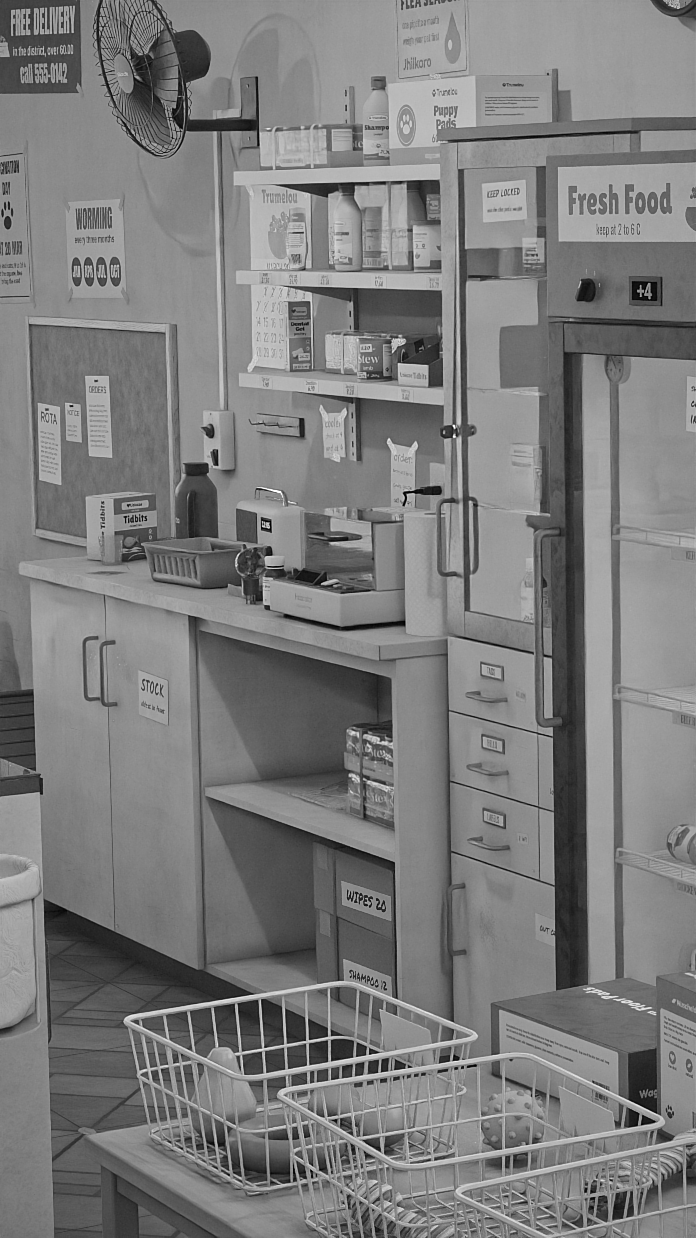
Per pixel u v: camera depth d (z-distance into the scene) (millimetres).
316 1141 3074
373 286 6346
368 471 6908
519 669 5732
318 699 6833
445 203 5826
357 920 6316
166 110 7648
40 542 8555
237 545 6950
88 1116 5999
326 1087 2949
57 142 8235
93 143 8037
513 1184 3047
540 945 5747
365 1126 3136
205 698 6697
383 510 6367
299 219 6713
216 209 7428
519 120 6038
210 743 6715
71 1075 6284
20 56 8389
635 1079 3221
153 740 6873
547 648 5640
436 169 6092
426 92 6161
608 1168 2948
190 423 7674
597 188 5009
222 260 7437
